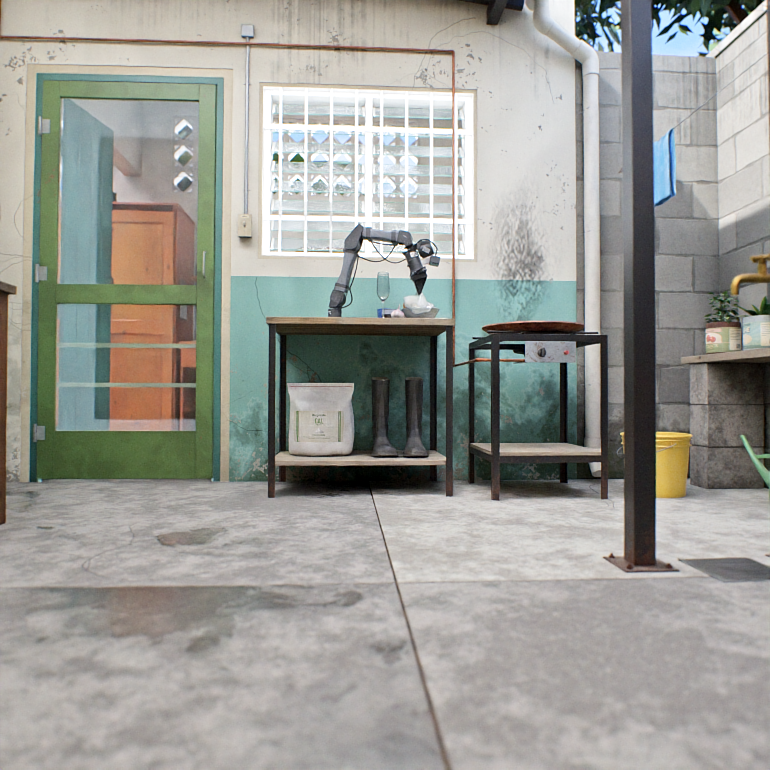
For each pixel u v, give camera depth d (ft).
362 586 4.619
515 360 8.514
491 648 3.488
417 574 4.932
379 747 2.499
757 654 3.388
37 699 2.865
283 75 10.280
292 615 4.004
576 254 10.571
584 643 3.556
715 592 4.469
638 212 5.153
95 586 4.580
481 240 10.449
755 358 8.444
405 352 10.336
